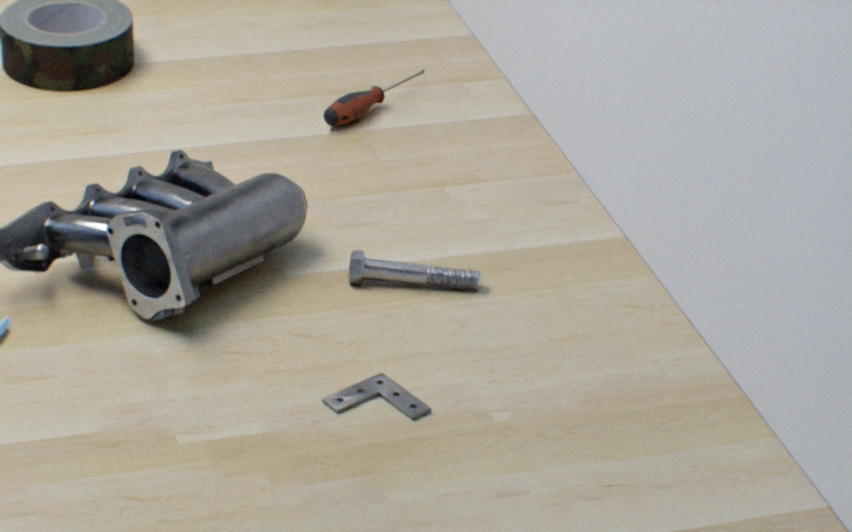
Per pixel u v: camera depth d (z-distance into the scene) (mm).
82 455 1454
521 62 1976
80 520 1391
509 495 1439
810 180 1416
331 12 2144
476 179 1841
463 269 1669
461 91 1996
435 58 2059
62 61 1934
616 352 1606
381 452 1475
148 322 1609
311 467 1456
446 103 1971
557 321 1641
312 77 2006
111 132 1885
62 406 1505
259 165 1844
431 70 2034
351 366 1570
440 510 1420
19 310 1615
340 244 1729
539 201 1812
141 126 1898
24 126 1886
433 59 2056
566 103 1868
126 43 1972
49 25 2019
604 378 1573
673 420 1529
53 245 1636
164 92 1962
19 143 1857
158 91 1963
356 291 1665
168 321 1612
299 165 1847
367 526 1401
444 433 1500
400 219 1771
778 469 1482
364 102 1920
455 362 1582
